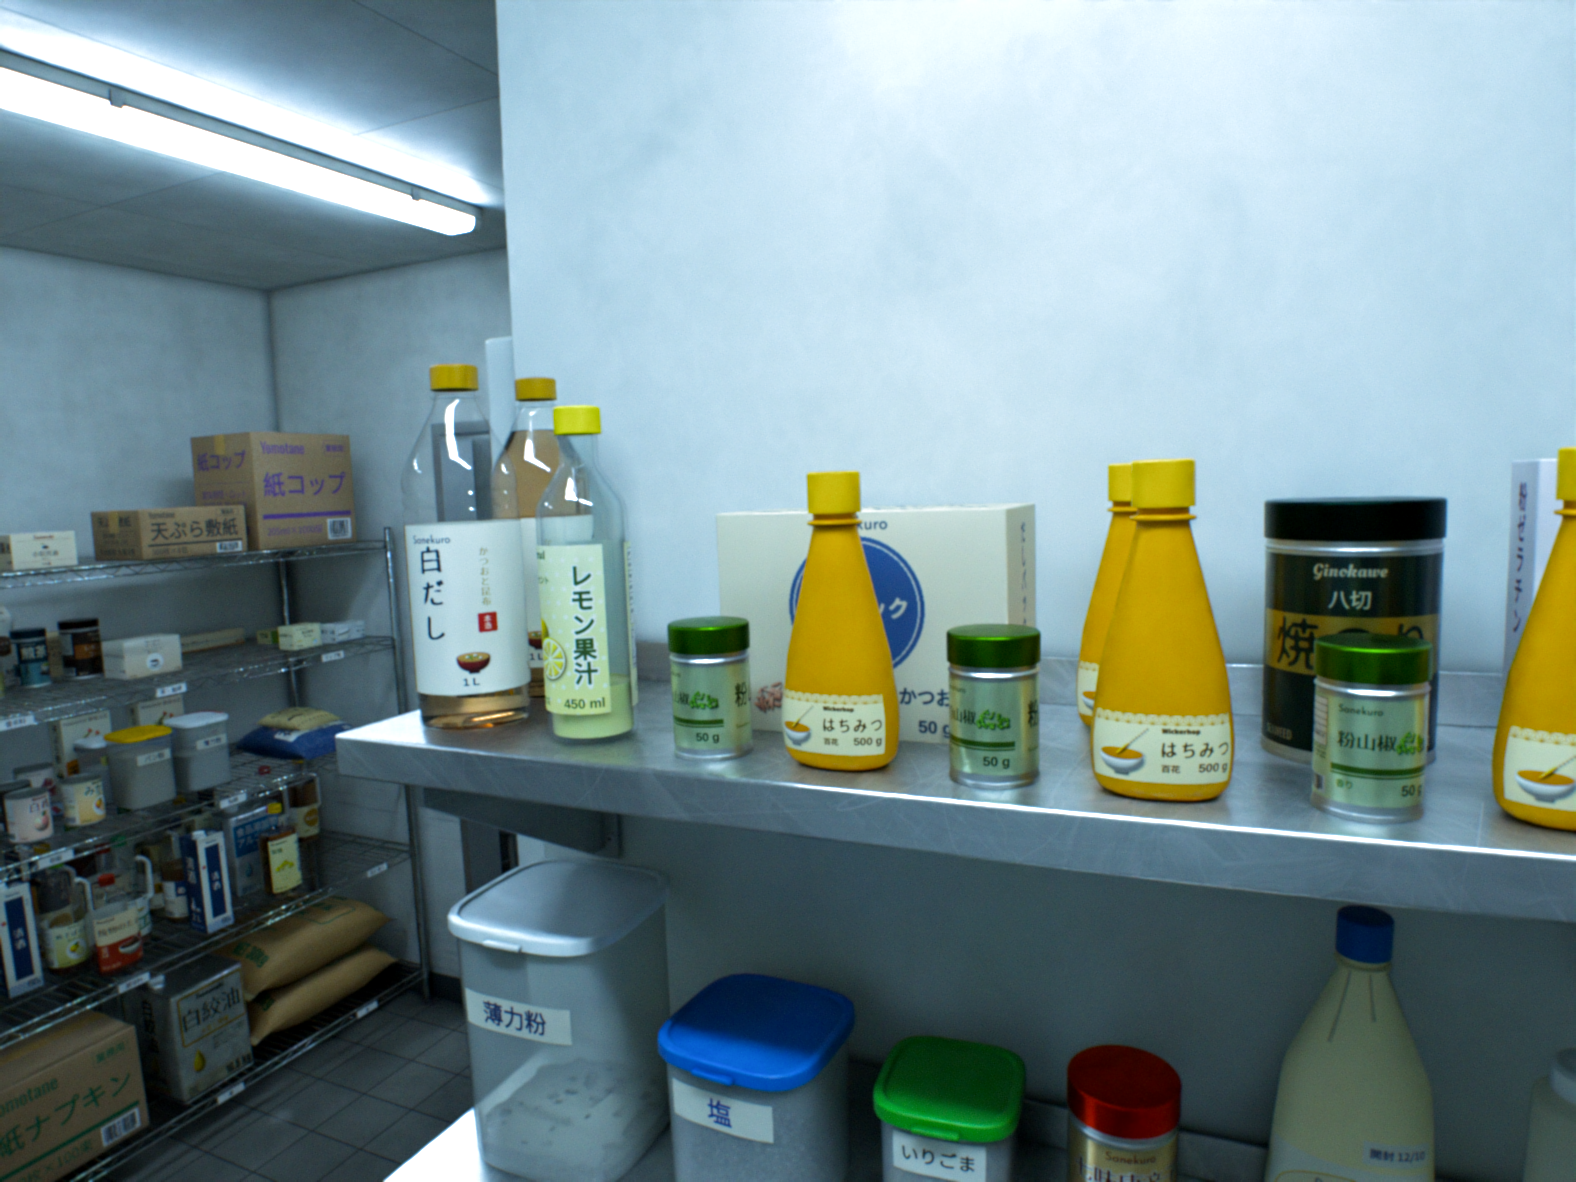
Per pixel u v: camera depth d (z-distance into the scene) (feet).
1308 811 1.555
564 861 2.817
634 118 2.693
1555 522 1.675
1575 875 1.320
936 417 2.440
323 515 10.301
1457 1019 2.102
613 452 2.841
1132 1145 2.001
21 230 8.448
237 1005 9.393
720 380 2.674
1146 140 2.170
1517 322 1.921
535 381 2.569
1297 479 2.123
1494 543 1.982
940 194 2.373
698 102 2.609
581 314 2.835
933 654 2.033
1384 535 1.692
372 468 11.164
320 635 10.666
